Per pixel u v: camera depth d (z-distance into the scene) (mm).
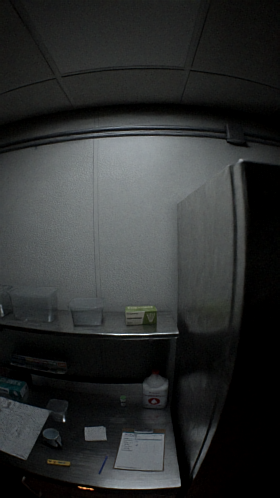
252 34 457
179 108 1173
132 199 1209
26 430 773
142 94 1058
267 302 390
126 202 1211
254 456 417
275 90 812
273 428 407
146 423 941
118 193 1210
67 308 1251
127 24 506
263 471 425
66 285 1244
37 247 1240
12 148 1199
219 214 525
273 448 413
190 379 776
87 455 673
